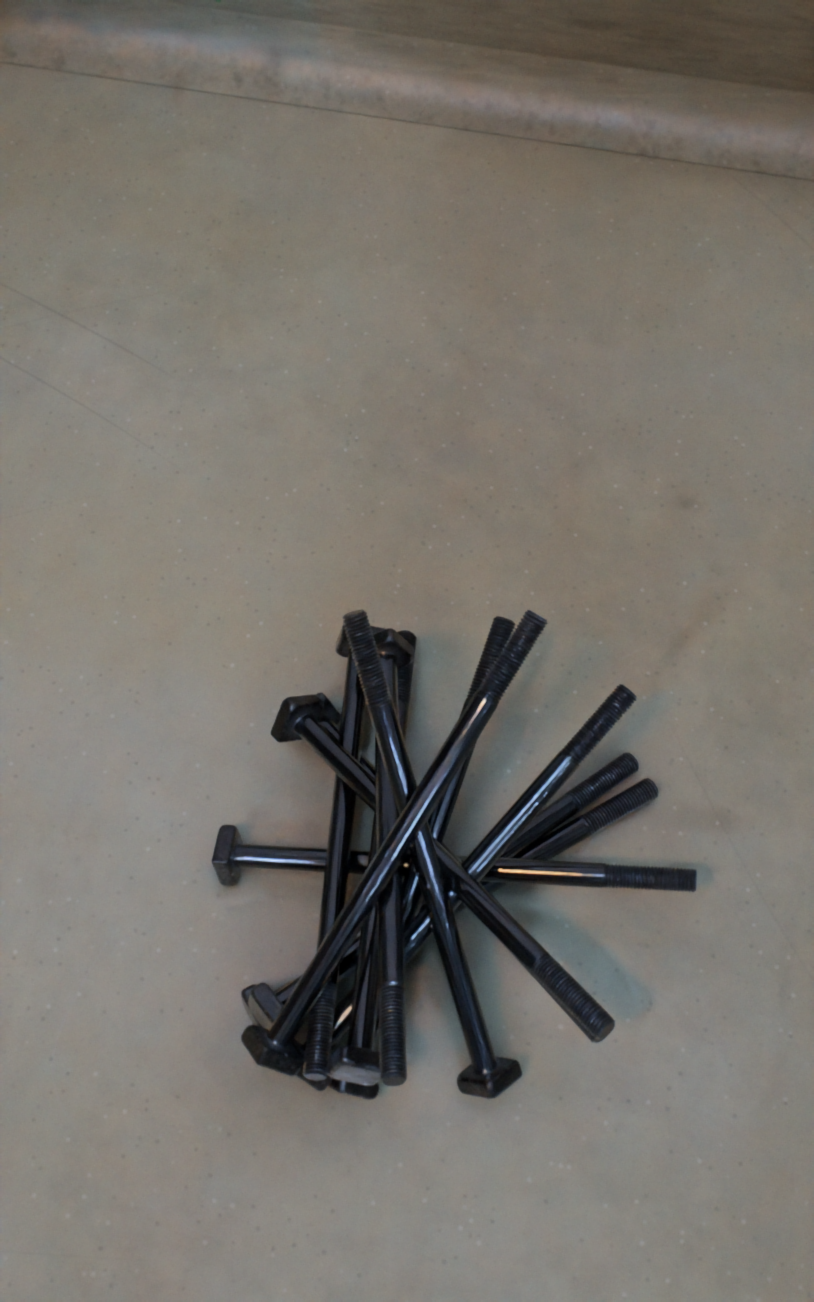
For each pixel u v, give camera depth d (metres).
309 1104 0.672
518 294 0.856
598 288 0.858
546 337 0.844
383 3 0.881
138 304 0.852
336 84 0.915
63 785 0.733
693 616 0.772
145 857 0.719
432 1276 0.643
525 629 0.623
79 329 0.845
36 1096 0.673
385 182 0.889
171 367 0.835
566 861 0.680
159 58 0.923
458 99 0.909
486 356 0.838
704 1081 0.676
